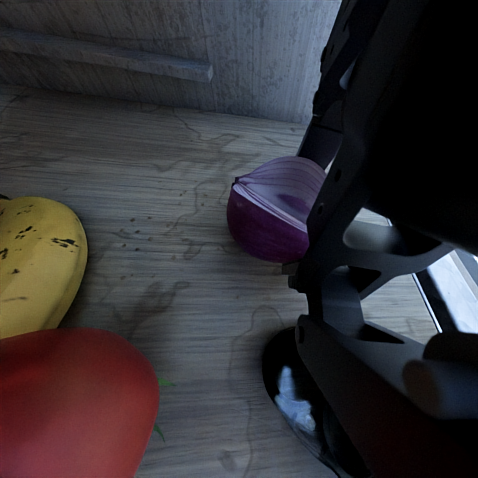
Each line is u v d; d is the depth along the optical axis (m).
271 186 0.111
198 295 0.112
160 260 0.121
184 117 0.219
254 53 0.189
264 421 0.086
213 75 0.203
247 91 0.217
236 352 0.099
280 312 0.114
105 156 0.165
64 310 0.087
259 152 0.202
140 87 0.210
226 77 0.205
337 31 0.051
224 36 0.178
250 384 0.093
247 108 0.233
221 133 0.211
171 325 0.102
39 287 0.078
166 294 0.110
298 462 0.081
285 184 0.109
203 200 0.154
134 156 0.170
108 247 0.120
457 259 0.177
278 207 0.108
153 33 0.174
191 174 0.168
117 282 0.110
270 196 0.110
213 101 0.225
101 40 0.177
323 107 0.077
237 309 0.111
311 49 0.188
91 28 0.170
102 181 0.149
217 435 0.082
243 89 0.215
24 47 0.161
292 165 0.110
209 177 0.170
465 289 0.143
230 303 0.113
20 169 0.144
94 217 0.131
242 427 0.084
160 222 0.136
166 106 0.226
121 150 0.172
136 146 0.178
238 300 0.114
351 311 0.055
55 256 0.086
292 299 0.119
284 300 0.118
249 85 0.212
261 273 0.126
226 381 0.092
